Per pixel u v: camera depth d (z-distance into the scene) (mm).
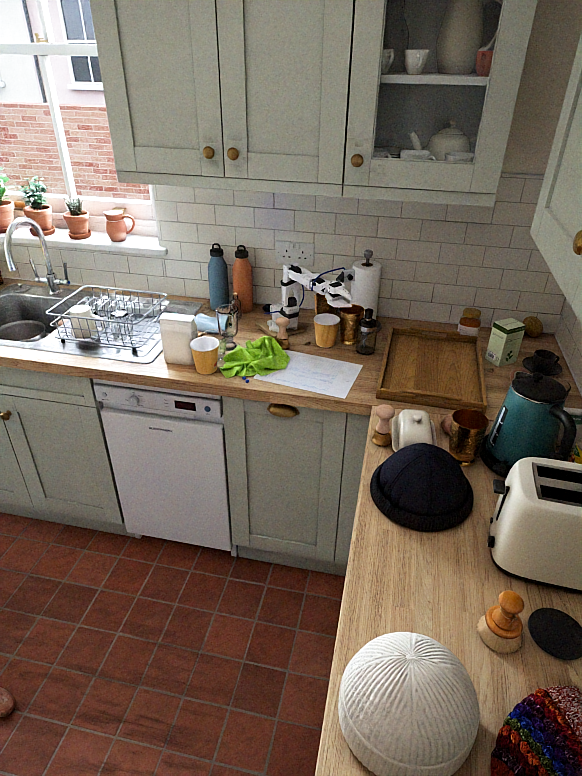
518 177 1687
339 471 1739
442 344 1830
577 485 981
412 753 697
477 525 1148
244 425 1721
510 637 892
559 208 958
